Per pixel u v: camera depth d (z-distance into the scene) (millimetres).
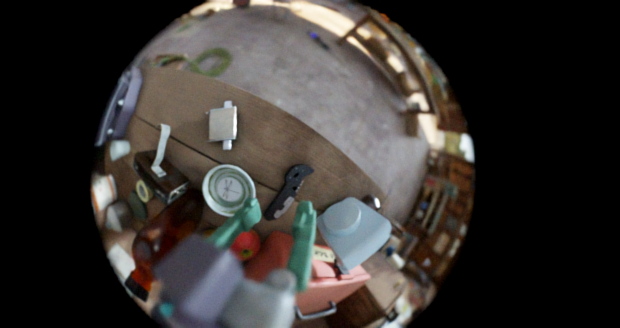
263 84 867
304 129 204
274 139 200
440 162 1373
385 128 1218
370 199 261
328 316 257
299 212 125
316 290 145
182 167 180
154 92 110
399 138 1324
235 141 189
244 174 185
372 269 365
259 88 874
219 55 656
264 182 218
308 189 239
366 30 605
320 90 963
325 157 226
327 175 238
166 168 149
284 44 734
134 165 94
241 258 181
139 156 99
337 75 927
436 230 1145
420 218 1715
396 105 1150
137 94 84
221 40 576
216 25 429
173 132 156
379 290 221
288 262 70
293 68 853
